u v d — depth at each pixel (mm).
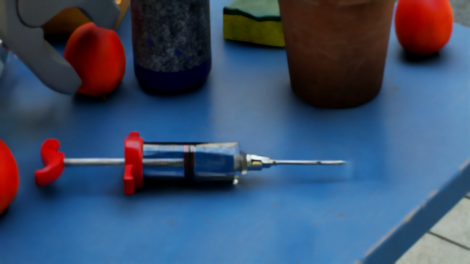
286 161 953
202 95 1079
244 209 927
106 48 1061
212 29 1190
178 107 1063
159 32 1056
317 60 1029
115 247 893
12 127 1047
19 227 919
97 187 961
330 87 1038
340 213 917
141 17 1060
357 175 960
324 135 1013
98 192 955
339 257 871
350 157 982
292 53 1049
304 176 962
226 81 1099
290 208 925
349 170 966
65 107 1072
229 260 874
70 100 1082
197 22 1063
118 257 882
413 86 1077
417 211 917
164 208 933
